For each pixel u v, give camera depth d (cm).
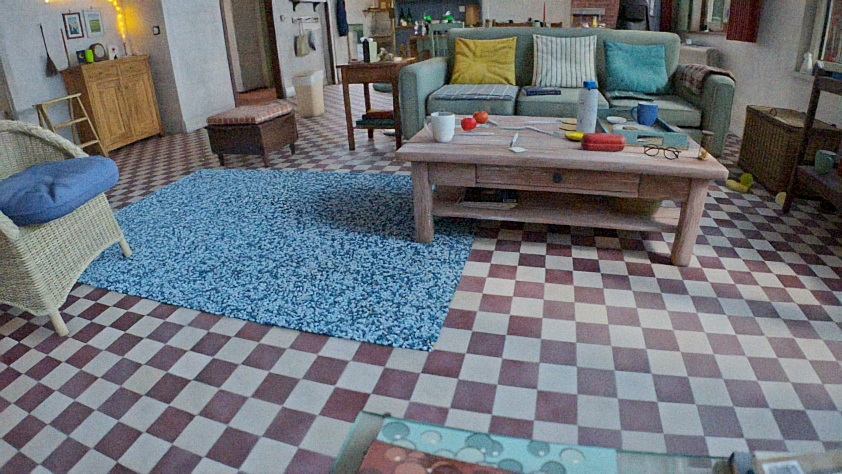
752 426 83.8
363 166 274.8
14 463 78.7
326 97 577.3
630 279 143.9
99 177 129.3
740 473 44.0
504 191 180.3
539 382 104.8
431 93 276.7
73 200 116.2
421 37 441.3
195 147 361.8
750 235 167.4
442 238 177.5
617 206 161.6
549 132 172.9
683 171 130.0
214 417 97.1
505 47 290.7
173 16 385.8
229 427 94.5
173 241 187.1
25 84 297.5
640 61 264.4
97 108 341.4
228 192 243.5
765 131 213.6
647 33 267.5
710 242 164.0
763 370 98.6
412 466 47.2
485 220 192.9
